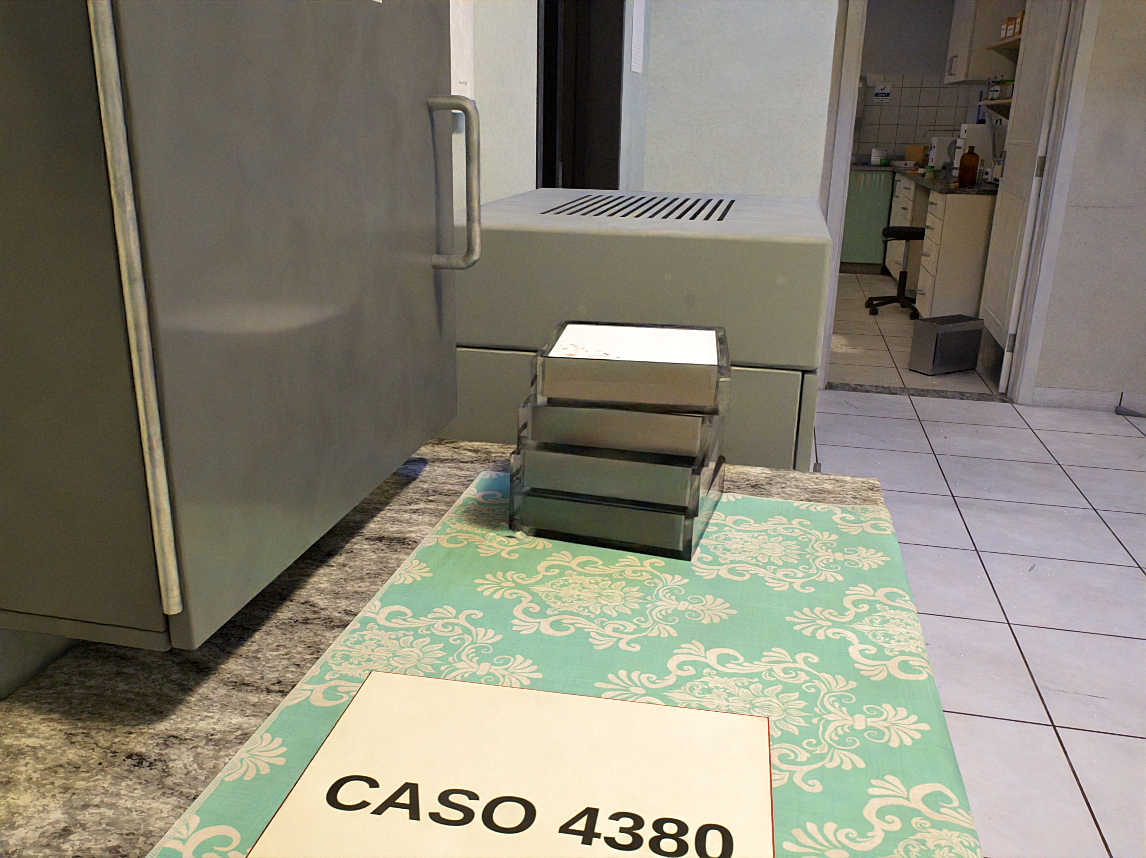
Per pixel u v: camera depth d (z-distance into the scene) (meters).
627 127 2.675
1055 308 4.264
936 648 2.357
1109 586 2.690
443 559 0.747
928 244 5.728
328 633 0.640
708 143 2.996
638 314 1.025
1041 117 4.227
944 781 0.503
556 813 0.462
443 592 0.696
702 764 0.499
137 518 0.495
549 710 0.542
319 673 0.593
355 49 0.644
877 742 0.536
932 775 0.507
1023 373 4.364
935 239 5.490
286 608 0.671
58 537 0.510
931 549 2.902
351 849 0.437
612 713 0.540
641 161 2.993
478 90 1.367
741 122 2.957
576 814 0.461
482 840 0.444
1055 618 2.510
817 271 0.972
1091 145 4.044
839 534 0.805
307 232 0.599
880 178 7.757
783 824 0.473
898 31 7.932
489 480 0.910
